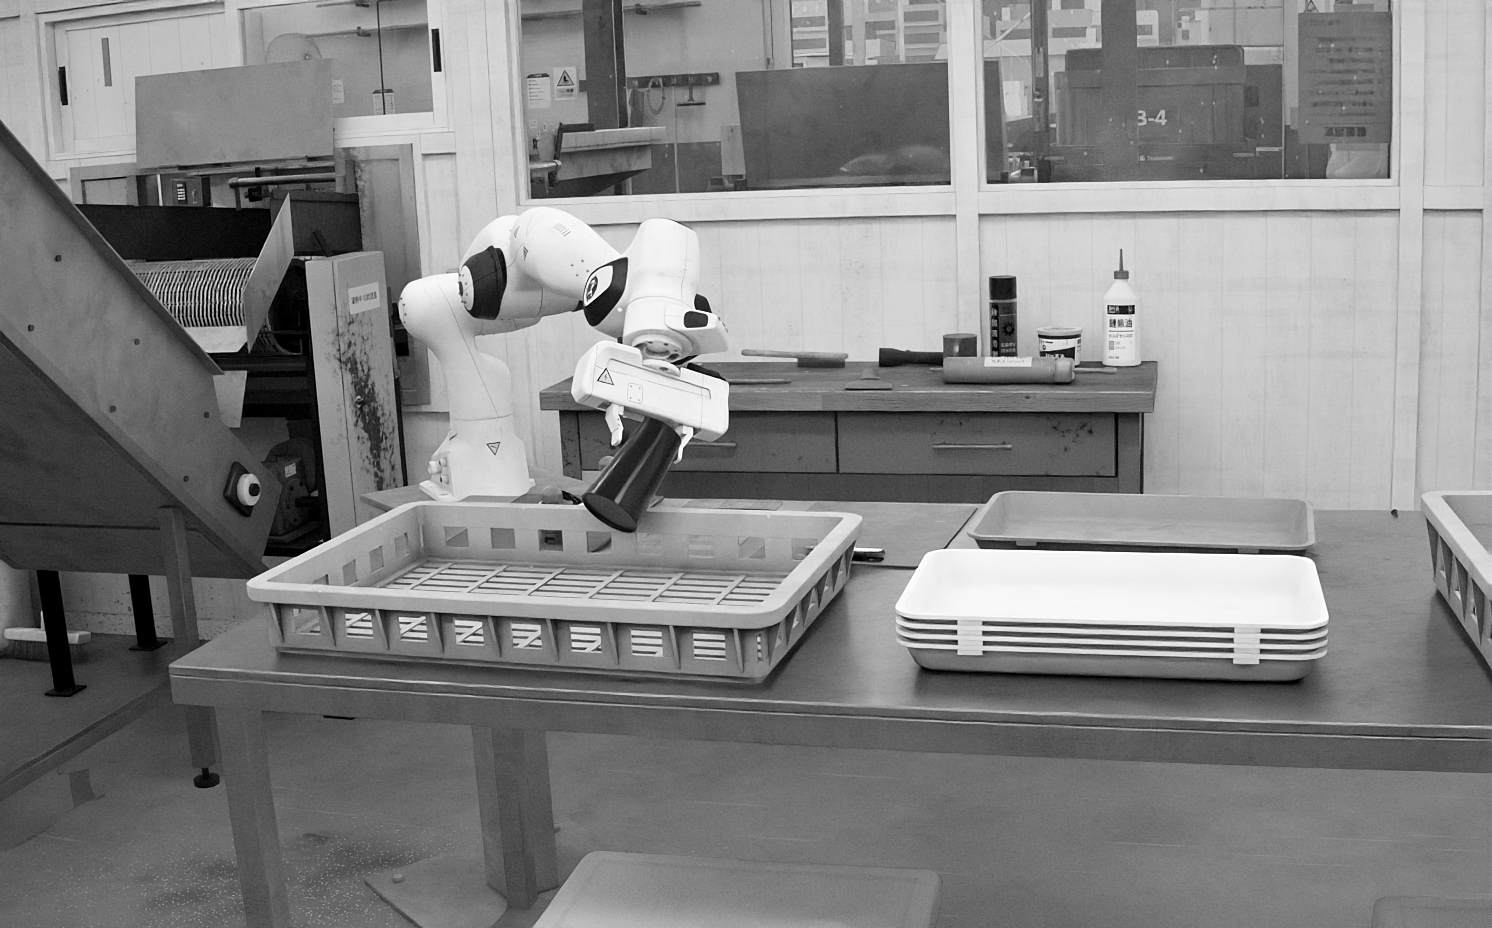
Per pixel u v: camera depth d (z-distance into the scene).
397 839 3.268
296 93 4.150
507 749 2.477
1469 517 1.786
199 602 4.631
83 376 3.121
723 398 2.057
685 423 2.020
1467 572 1.625
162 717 4.003
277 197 3.844
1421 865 2.943
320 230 4.067
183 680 1.718
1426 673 1.533
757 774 3.541
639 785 3.506
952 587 1.781
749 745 3.708
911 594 1.654
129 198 4.315
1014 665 1.584
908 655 1.664
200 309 3.809
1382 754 1.422
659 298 2.031
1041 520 2.170
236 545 3.618
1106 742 1.482
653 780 3.530
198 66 4.313
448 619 1.677
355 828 3.325
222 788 3.547
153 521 3.525
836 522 1.920
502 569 2.021
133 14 4.318
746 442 3.656
